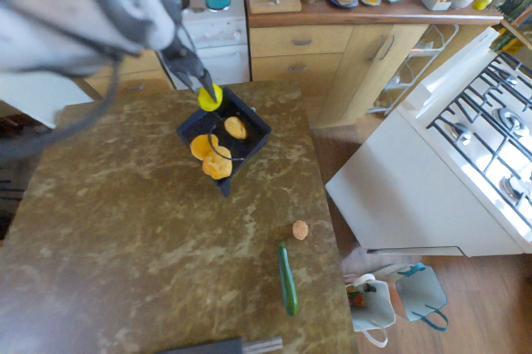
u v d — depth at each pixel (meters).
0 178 1.321
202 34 0.757
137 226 0.527
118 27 0.169
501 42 1.240
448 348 1.016
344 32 0.827
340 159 1.509
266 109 0.725
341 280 0.494
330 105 1.299
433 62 1.221
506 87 0.582
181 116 0.697
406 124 0.556
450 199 0.519
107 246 0.501
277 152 0.647
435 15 0.794
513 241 0.414
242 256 0.509
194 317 0.446
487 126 0.543
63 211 0.533
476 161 0.485
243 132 0.630
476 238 0.491
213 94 0.434
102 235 0.512
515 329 1.060
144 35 0.200
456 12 0.818
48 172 0.583
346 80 1.104
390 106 1.603
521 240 0.399
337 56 0.940
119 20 0.167
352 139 1.598
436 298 0.889
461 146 0.504
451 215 0.535
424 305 0.892
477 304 1.112
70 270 0.471
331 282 0.491
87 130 0.657
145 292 0.462
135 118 0.687
